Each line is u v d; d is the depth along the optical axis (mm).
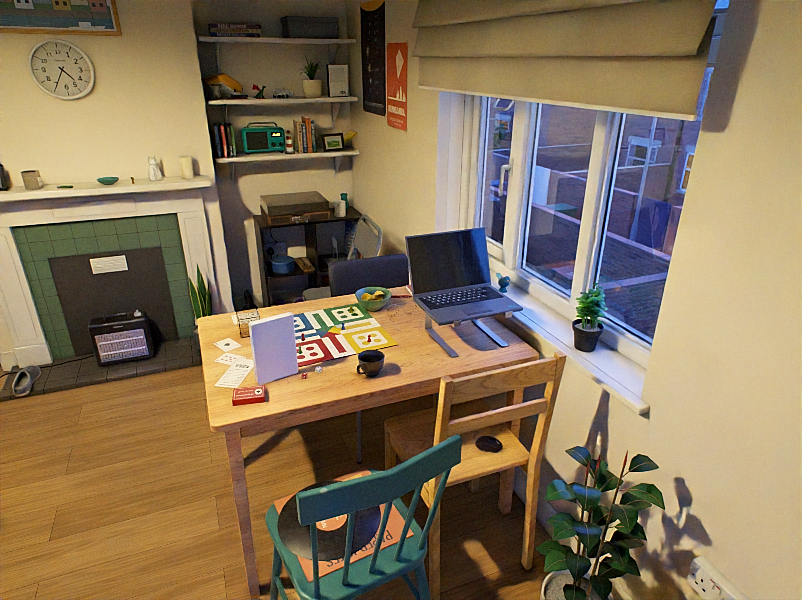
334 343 1947
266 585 1906
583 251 1887
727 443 1316
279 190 3728
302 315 2159
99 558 2012
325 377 1746
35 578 1939
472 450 1869
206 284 3388
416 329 2056
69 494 2303
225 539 2086
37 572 1961
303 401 1624
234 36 3083
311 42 3220
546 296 2129
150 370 3152
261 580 1924
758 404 1225
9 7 2595
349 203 3952
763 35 1098
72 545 2066
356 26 3328
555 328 1957
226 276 3474
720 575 1385
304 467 2448
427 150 2644
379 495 1169
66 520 2176
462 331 2042
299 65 3476
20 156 2835
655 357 1484
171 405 2883
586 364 1728
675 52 1158
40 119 2806
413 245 1966
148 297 3319
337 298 2320
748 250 1191
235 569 1965
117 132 2952
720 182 1229
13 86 2717
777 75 1084
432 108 2524
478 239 2058
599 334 1762
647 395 1533
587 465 1537
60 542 2079
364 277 2561
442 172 2595
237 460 1624
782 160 1098
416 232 2930
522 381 1569
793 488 1182
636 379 1648
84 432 2679
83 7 2694
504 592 1882
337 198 3904
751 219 1175
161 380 3105
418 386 1734
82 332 3255
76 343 3266
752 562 1305
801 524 1178
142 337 3186
